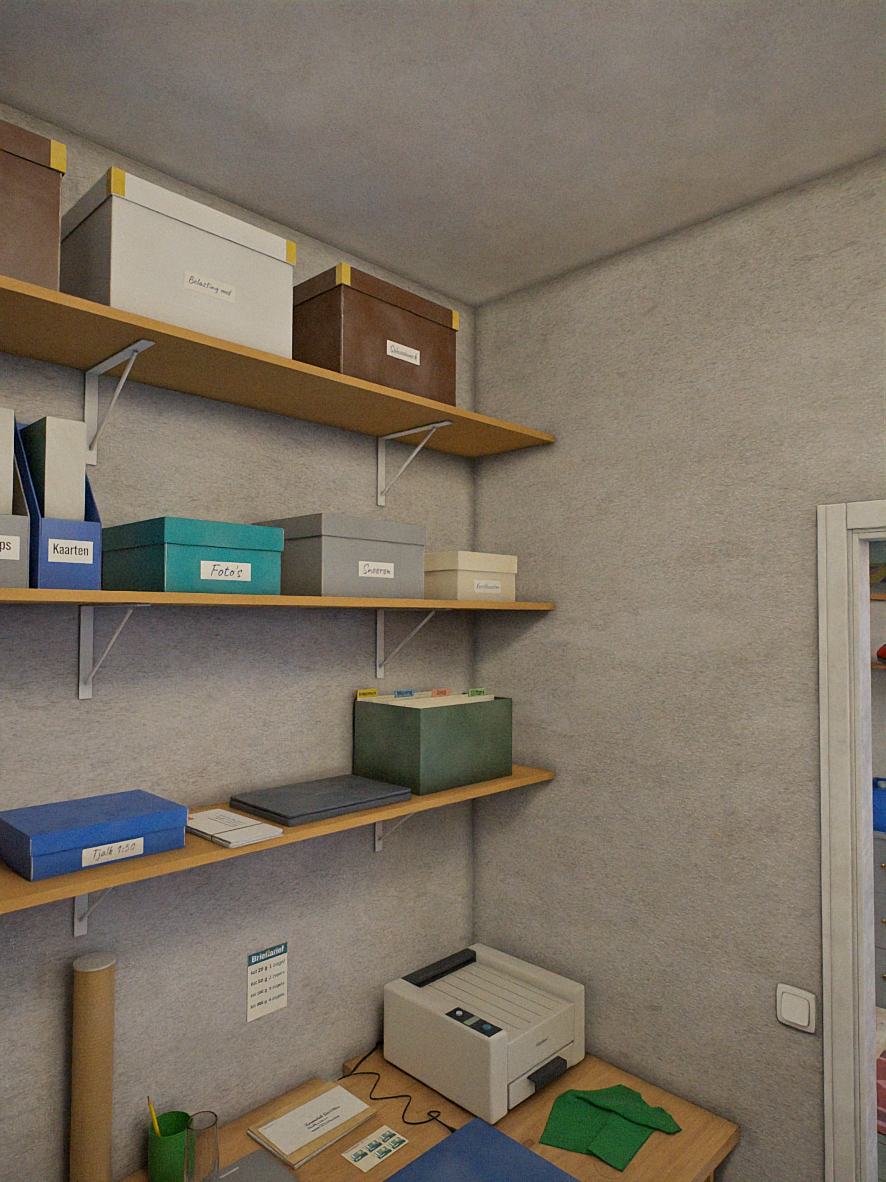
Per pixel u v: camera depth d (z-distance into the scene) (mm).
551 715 2063
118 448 1529
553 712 2059
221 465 1691
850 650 1544
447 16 1185
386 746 1830
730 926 1703
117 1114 1501
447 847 2176
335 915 1889
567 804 2019
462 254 1962
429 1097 1761
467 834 2237
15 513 1207
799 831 1606
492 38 1229
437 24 1201
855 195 1563
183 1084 1600
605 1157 1559
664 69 1297
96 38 1233
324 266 1906
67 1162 1434
